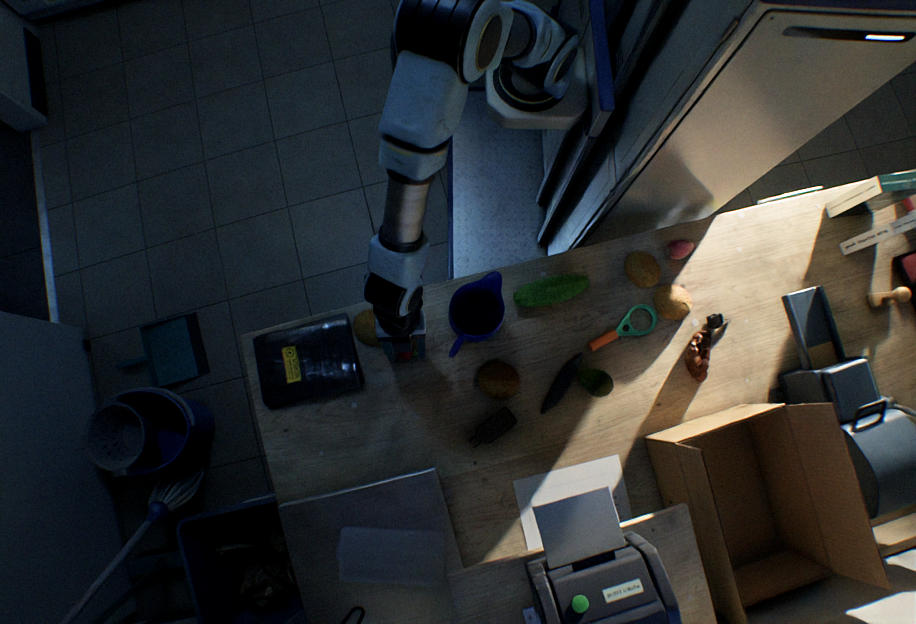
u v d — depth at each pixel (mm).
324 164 1972
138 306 1895
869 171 1995
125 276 1910
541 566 701
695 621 728
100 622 1299
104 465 1539
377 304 745
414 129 548
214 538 1367
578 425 981
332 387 967
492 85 962
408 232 661
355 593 892
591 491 708
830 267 1027
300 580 894
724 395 990
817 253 1031
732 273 1023
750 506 958
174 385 1857
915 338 1009
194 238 1931
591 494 707
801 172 1990
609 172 1016
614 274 1020
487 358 997
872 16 487
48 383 1616
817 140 2010
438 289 1013
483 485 966
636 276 999
